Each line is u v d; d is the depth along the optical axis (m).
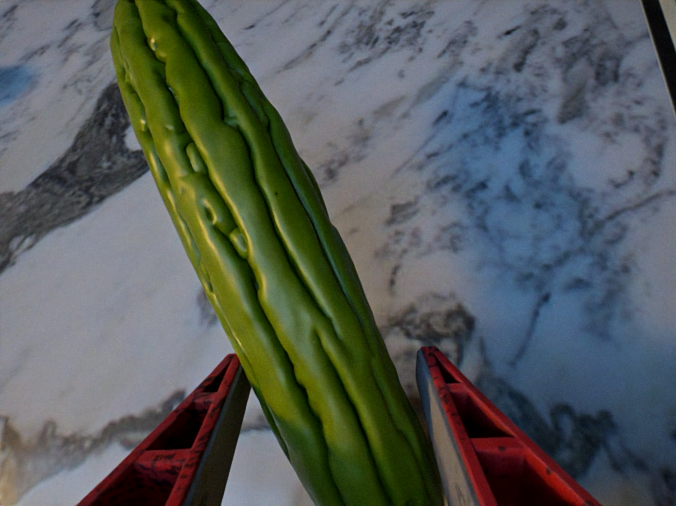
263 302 0.076
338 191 0.182
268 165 0.082
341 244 0.088
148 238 0.183
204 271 0.082
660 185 0.165
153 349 0.158
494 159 0.180
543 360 0.140
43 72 0.248
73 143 0.216
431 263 0.161
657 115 0.181
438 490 0.082
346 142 0.195
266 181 0.081
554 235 0.160
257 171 0.082
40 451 0.146
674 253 0.152
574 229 0.161
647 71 0.193
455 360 0.143
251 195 0.078
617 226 0.159
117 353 0.159
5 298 0.177
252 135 0.084
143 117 0.090
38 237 0.190
